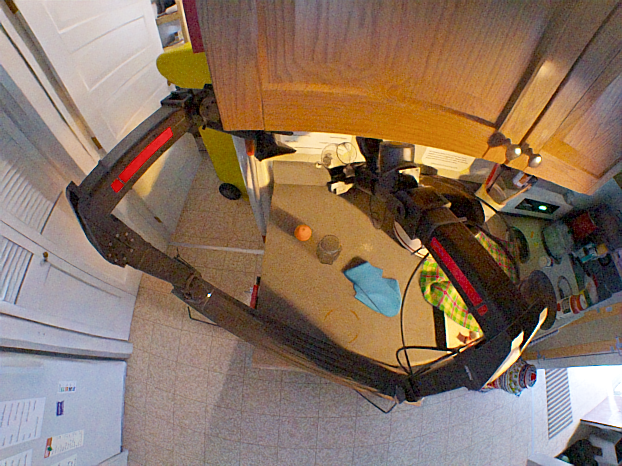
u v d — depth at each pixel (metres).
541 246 0.698
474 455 0.754
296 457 0.903
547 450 0.573
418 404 0.420
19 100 0.320
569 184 0.252
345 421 1.049
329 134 0.634
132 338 1.232
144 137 0.238
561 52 0.091
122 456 0.658
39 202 0.574
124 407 0.927
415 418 1.020
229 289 1.499
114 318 1.114
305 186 0.812
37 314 0.504
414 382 0.333
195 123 0.319
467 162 0.656
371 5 0.127
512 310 0.153
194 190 1.939
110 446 0.603
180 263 0.430
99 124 0.762
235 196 1.809
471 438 0.846
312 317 0.583
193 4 0.158
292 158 0.731
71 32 0.388
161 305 1.395
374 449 0.920
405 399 0.349
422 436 0.934
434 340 0.539
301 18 0.145
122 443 0.735
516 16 0.088
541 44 0.100
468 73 0.163
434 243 0.267
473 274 0.200
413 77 0.185
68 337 0.647
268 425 1.027
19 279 0.439
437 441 0.891
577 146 0.177
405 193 0.308
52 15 0.275
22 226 0.471
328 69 0.194
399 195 0.326
